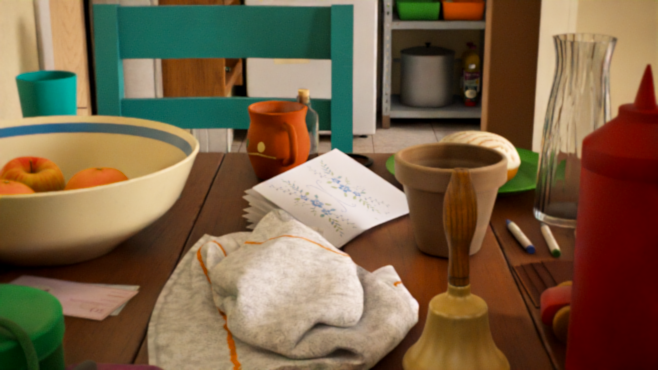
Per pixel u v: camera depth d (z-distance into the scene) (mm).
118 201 875
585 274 682
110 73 1468
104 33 1456
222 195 1162
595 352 686
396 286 849
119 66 1475
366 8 4196
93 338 791
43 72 1271
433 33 4897
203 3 2585
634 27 2454
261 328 742
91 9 2527
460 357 711
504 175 940
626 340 673
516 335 796
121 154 1106
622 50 2472
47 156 1109
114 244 945
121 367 679
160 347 755
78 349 772
